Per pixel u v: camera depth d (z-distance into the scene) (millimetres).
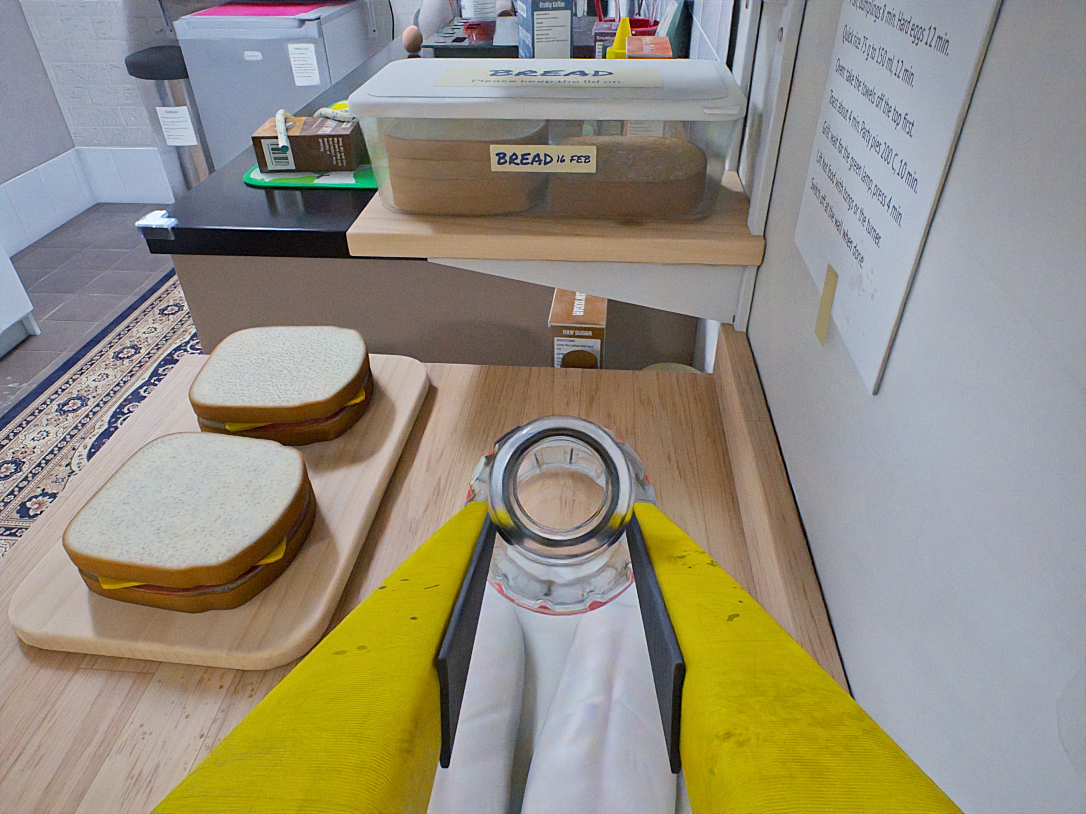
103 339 2305
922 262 245
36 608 368
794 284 403
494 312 793
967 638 207
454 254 494
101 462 482
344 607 383
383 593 96
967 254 215
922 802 56
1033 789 174
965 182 218
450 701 82
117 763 317
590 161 473
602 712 303
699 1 816
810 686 73
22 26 2866
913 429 247
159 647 350
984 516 200
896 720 251
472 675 318
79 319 2428
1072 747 111
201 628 357
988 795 193
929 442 234
